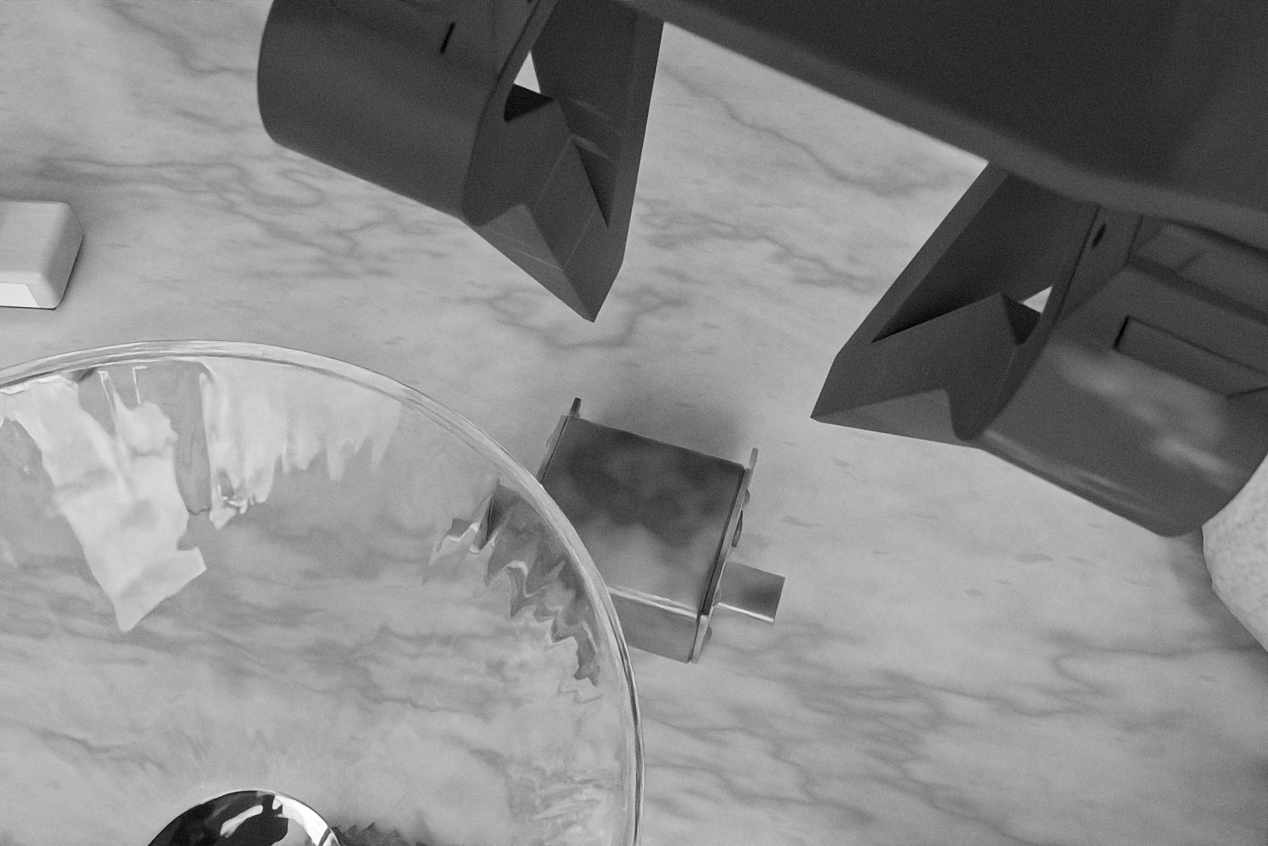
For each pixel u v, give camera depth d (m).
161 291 0.375
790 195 0.406
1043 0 0.065
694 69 0.434
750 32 0.064
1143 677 0.326
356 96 0.106
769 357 0.373
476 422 0.356
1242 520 0.313
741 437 0.358
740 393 0.366
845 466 0.354
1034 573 0.340
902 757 0.312
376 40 0.105
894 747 0.313
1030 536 0.346
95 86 0.416
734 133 0.419
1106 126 0.064
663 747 0.310
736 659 0.323
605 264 0.171
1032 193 0.138
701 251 0.393
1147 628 0.333
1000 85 0.064
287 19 0.105
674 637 0.309
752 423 0.360
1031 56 0.064
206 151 0.404
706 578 0.302
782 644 0.326
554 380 0.365
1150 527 0.110
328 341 0.368
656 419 0.360
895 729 0.316
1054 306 0.105
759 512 0.346
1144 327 0.098
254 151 0.405
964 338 0.125
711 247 0.394
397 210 0.395
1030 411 0.104
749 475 0.318
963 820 0.305
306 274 0.381
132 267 0.379
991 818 0.306
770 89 0.431
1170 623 0.334
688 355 0.372
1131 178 0.063
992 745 0.315
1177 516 0.107
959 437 0.112
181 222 0.389
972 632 0.330
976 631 0.330
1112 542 0.346
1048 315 0.105
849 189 0.409
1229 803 0.311
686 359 0.371
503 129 0.110
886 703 0.319
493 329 0.373
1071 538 0.346
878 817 0.304
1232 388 0.101
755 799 0.305
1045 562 0.342
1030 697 0.322
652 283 0.385
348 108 0.106
